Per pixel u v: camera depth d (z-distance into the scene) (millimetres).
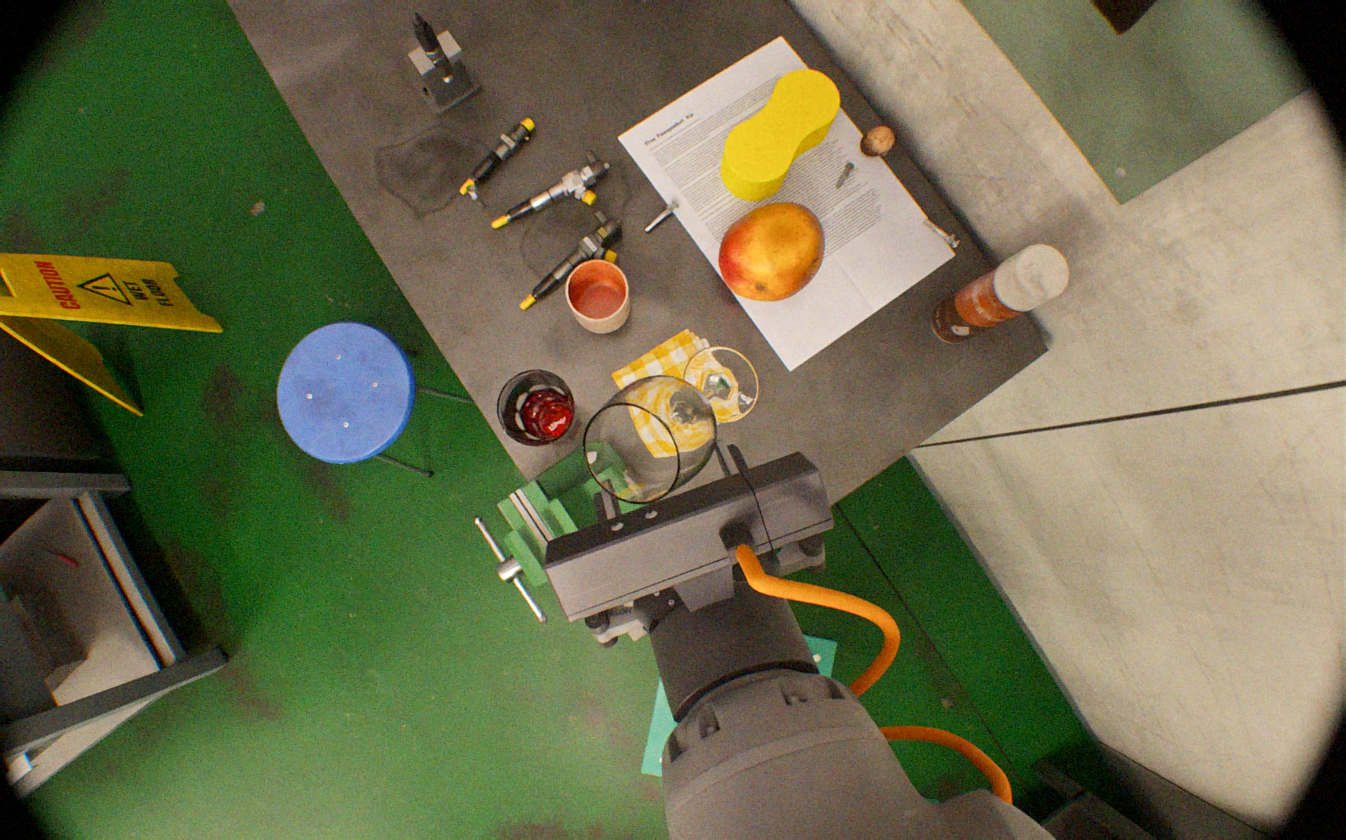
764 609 303
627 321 890
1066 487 1091
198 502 1702
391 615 1681
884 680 1671
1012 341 889
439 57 775
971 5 642
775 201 903
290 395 1275
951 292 894
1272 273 529
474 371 884
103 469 1708
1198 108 489
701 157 907
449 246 897
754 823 221
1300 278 502
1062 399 960
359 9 928
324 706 1661
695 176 905
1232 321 603
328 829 1634
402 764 1650
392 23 925
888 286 893
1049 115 667
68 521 1503
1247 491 705
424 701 1664
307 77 919
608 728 1660
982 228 894
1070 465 1042
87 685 1470
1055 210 747
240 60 1806
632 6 927
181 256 1757
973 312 773
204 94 1798
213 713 1657
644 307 891
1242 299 577
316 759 1649
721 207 902
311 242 1760
